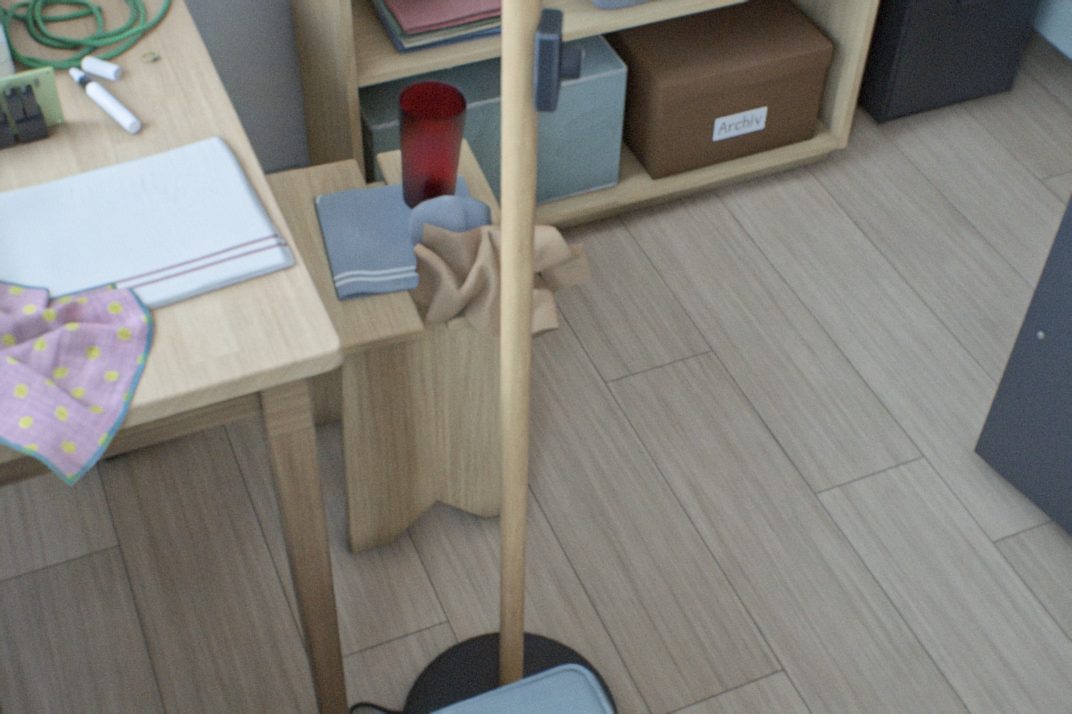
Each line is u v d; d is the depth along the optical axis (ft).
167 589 6.370
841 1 7.940
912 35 8.446
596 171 7.905
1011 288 7.880
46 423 3.831
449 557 6.526
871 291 7.838
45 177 4.565
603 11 7.132
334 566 6.477
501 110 7.328
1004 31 8.750
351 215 5.894
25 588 6.357
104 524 6.614
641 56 7.787
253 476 6.833
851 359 7.469
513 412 4.406
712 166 8.179
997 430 6.721
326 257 5.742
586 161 7.822
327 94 7.158
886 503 6.802
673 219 8.228
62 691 6.000
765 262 7.986
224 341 4.070
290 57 7.692
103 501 6.708
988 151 8.742
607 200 7.945
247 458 6.910
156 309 4.155
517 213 3.820
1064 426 6.329
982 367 7.449
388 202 5.972
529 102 3.562
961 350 7.533
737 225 8.203
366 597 6.363
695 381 7.334
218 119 4.799
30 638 6.177
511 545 4.909
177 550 6.520
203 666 6.099
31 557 6.475
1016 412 6.559
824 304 7.757
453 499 6.495
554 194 7.897
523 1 3.345
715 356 7.463
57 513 6.652
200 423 4.216
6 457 3.828
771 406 7.224
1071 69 9.380
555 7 7.148
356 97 6.749
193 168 4.574
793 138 8.300
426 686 5.992
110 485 6.775
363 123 7.207
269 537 6.583
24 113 4.616
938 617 6.356
